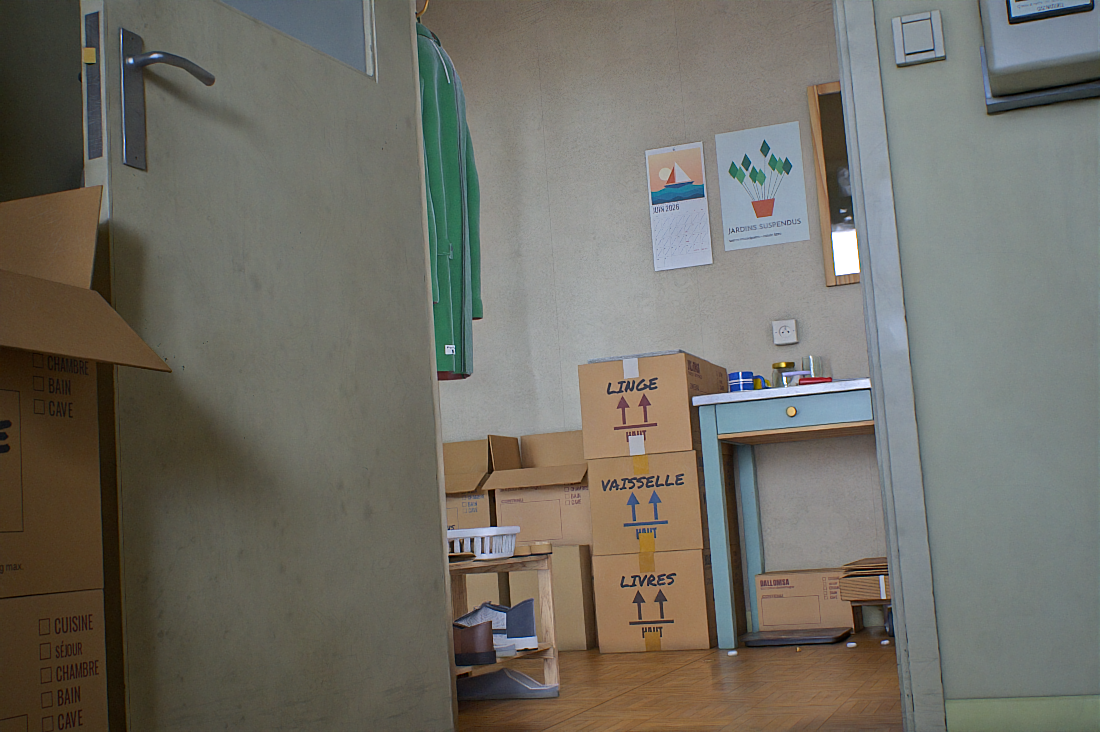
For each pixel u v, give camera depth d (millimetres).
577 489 4582
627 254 4909
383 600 2283
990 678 2159
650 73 4938
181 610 1829
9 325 1373
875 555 4521
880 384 2256
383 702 2247
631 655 4100
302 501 2107
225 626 1907
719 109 4838
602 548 4256
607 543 4252
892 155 2283
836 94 4684
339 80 2342
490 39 5170
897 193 2275
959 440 2207
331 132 2301
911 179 2269
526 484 4523
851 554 4548
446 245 3280
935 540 2206
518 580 4496
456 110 3377
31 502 1493
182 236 1919
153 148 1883
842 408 4028
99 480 1609
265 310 2077
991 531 2178
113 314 1609
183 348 1894
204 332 1939
